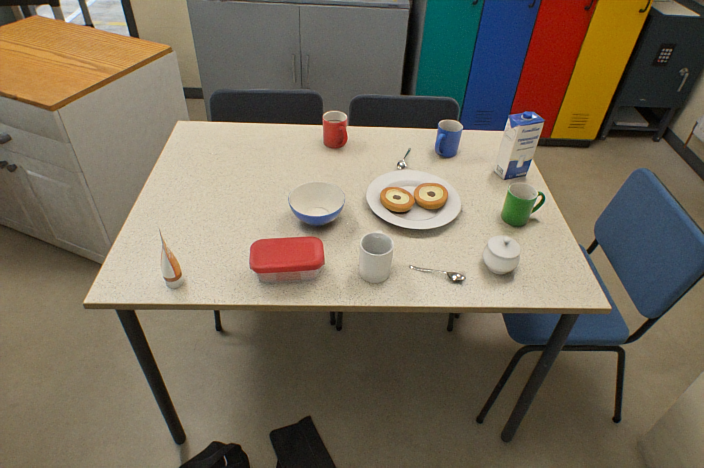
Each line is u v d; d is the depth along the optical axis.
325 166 1.485
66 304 1.965
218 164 1.462
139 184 2.093
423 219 1.310
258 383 1.748
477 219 1.333
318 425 1.643
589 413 1.732
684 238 1.294
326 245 1.221
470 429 1.663
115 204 1.997
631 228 1.491
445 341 1.931
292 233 1.248
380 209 1.307
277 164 1.479
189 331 1.899
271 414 1.663
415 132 1.671
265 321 1.956
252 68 2.780
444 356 1.878
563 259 1.231
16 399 1.653
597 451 1.630
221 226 1.253
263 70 2.790
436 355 1.880
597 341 1.418
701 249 1.237
